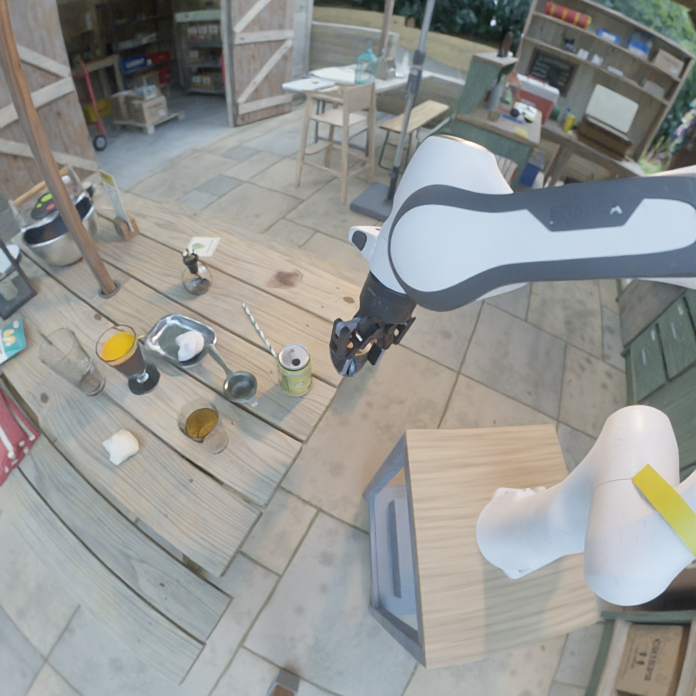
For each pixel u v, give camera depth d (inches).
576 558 21.70
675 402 47.55
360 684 33.28
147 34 136.19
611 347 76.21
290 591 40.20
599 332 78.84
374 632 37.96
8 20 9.08
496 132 62.14
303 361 23.79
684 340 50.67
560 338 75.49
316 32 132.62
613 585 9.36
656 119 81.50
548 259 7.33
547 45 80.98
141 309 29.96
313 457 52.59
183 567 26.87
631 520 10.13
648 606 39.57
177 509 20.39
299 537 44.99
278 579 41.11
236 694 30.26
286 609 38.60
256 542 43.63
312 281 34.66
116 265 33.15
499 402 62.73
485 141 65.19
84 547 25.56
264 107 130.90
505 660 35.83
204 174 100.89
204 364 27.44
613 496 11.61
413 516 23.35
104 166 102.70
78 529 26.43
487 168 11.18
